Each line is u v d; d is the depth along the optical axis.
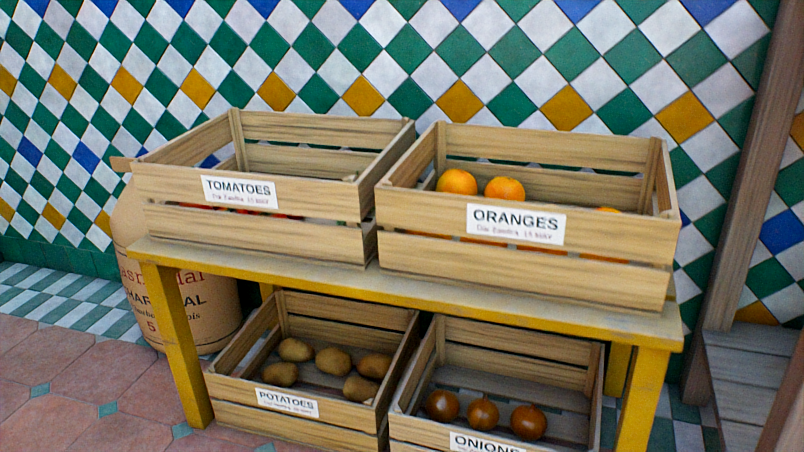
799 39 0.823
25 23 1.327
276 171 1.198
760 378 0.970
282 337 1.402
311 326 1.377
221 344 1.357
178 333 1.051
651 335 0.722
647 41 0.936
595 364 1.150
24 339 1.453
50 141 1.485
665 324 0.738
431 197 0.776
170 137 1.350
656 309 0.743
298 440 1.121
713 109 0.953
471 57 1.040
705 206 1.033
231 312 1.347
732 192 0.991
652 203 0.927
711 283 1.059
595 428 0.956
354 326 1.337
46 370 1.344
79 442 1.149
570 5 0.948
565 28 0.967
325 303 1.328
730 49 0.903
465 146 1.043
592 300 0.768
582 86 1.003
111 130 1.400
